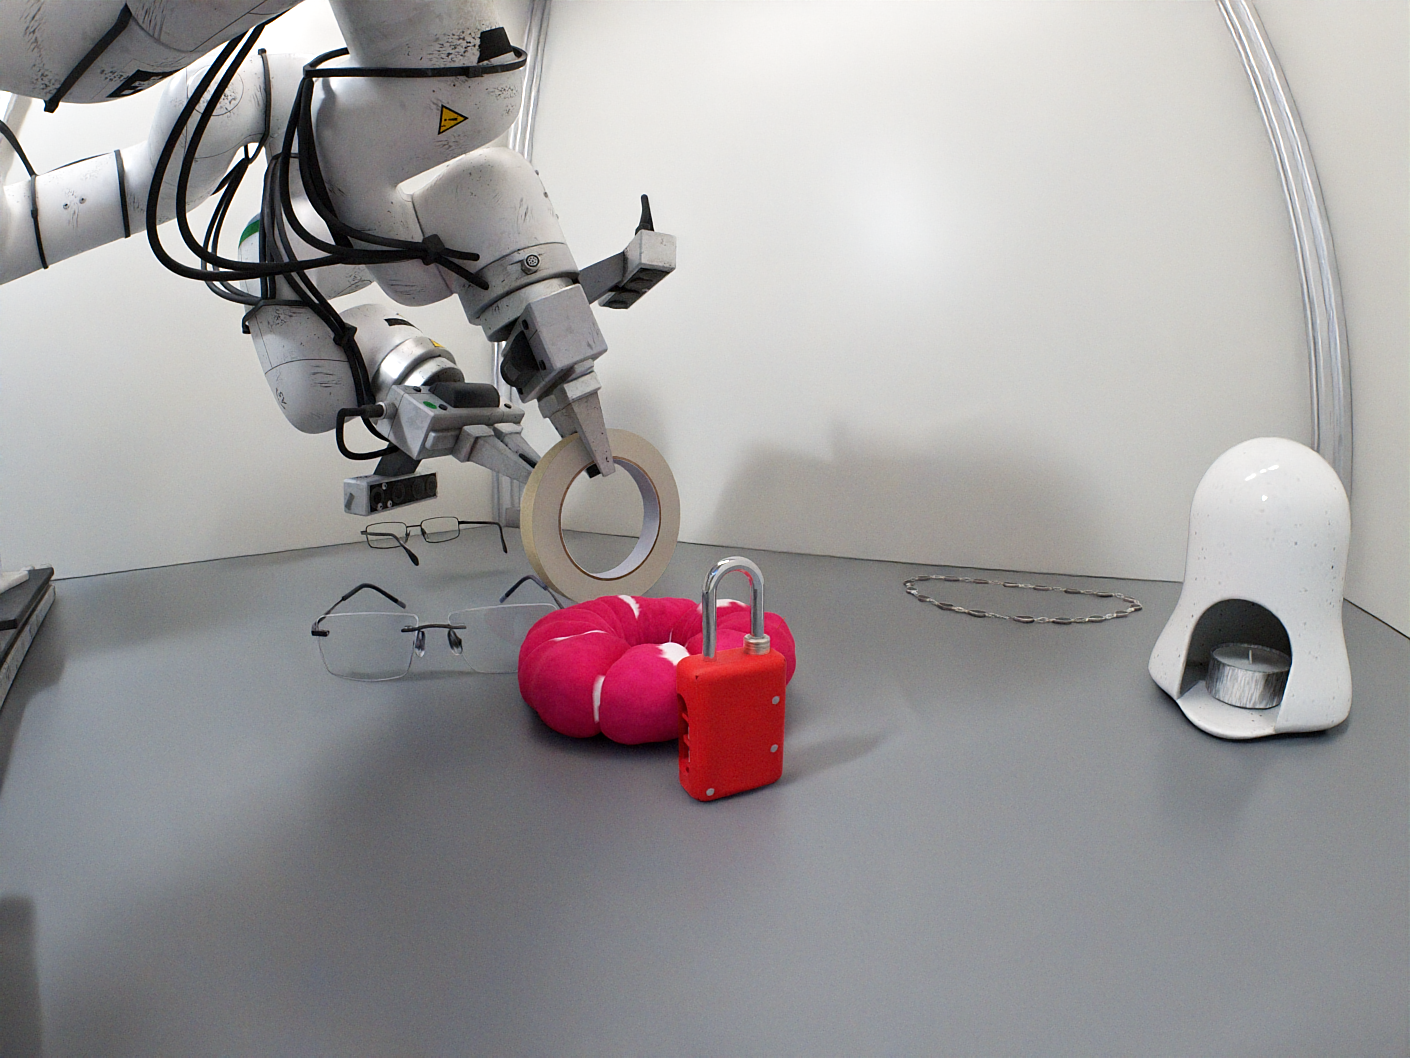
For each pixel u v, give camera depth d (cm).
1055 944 8.3
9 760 8.4
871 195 49.8
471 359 76.1
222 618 29.0
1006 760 16.4
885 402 51.4
